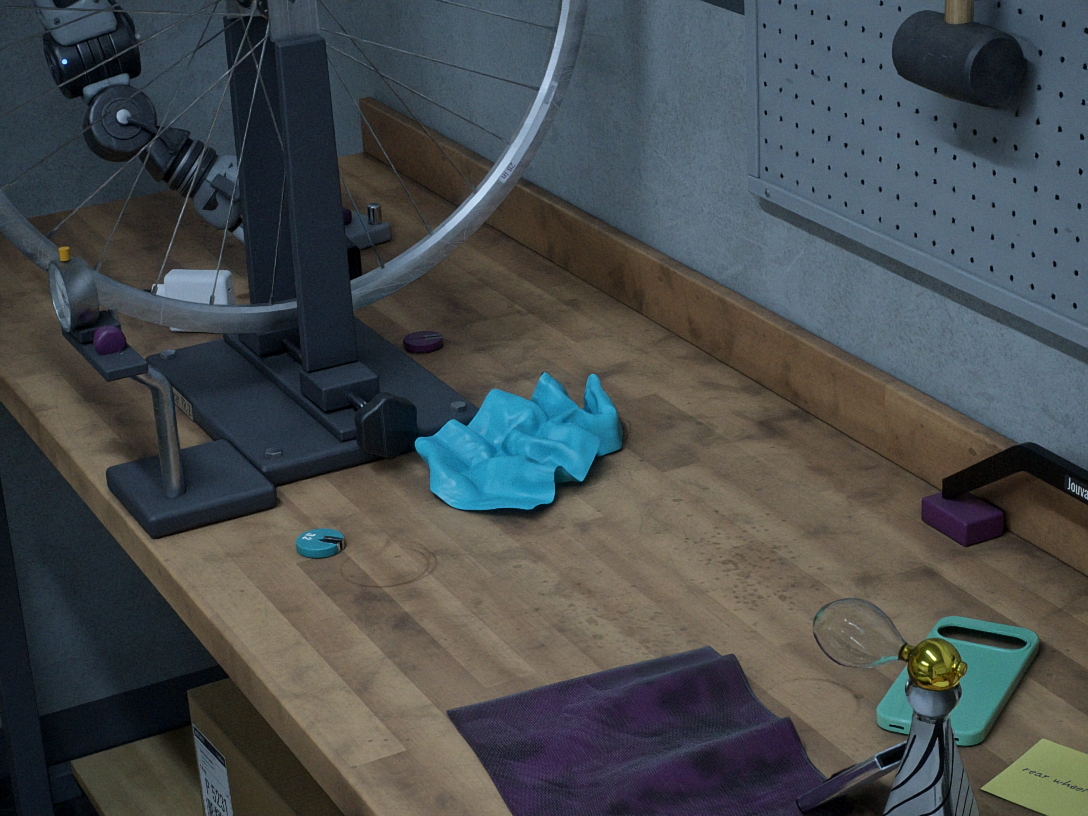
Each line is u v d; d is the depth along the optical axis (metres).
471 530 1.907
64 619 3.251
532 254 2.532
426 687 1.673
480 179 2.622
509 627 1.750
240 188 2.138
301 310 2.061
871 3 1.868
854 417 2.023
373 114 2.867
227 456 2.017
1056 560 1.805
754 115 2.062
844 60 1.921
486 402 2.037
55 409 2.193
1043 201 1.727
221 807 2.635
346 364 2.100
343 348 2.092
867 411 2.002
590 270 2.423
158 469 1.999
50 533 3.197
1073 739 1.564
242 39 1.989
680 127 2.227
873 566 1.811
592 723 1.603
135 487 1.967
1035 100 1.709
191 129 3.099
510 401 2.031
